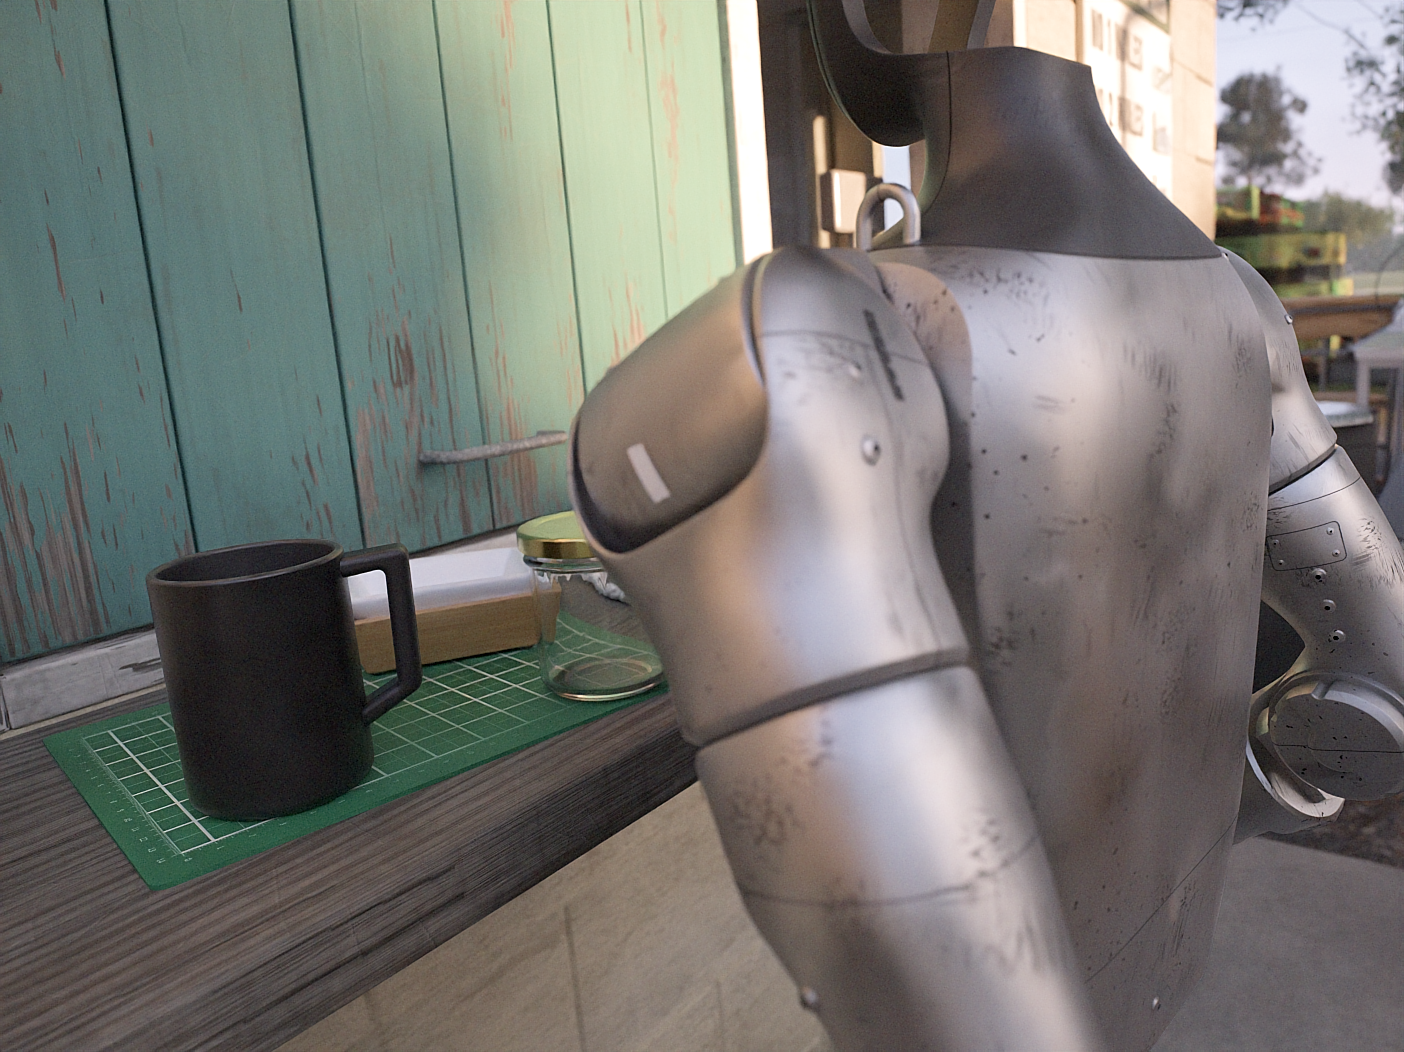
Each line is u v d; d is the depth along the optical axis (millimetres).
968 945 186
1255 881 1861
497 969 839
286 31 655
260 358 657
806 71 3211
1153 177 2161
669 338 233
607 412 242
